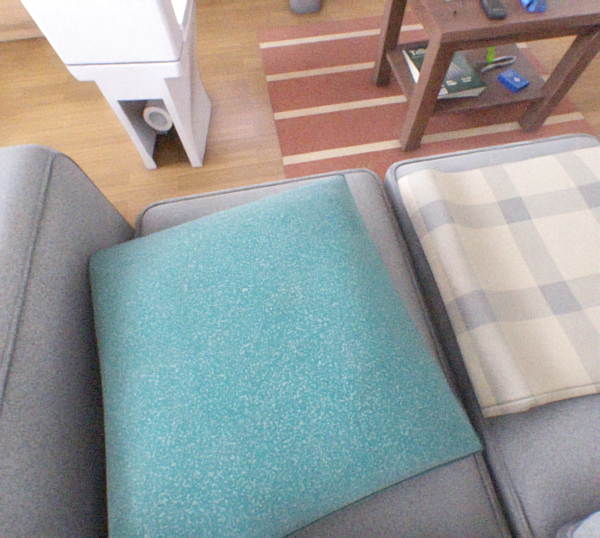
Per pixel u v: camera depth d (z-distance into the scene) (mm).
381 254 533
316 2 1589
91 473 375
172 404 321
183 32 930
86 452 372
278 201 446
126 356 353
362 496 324
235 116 1300
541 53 1484
